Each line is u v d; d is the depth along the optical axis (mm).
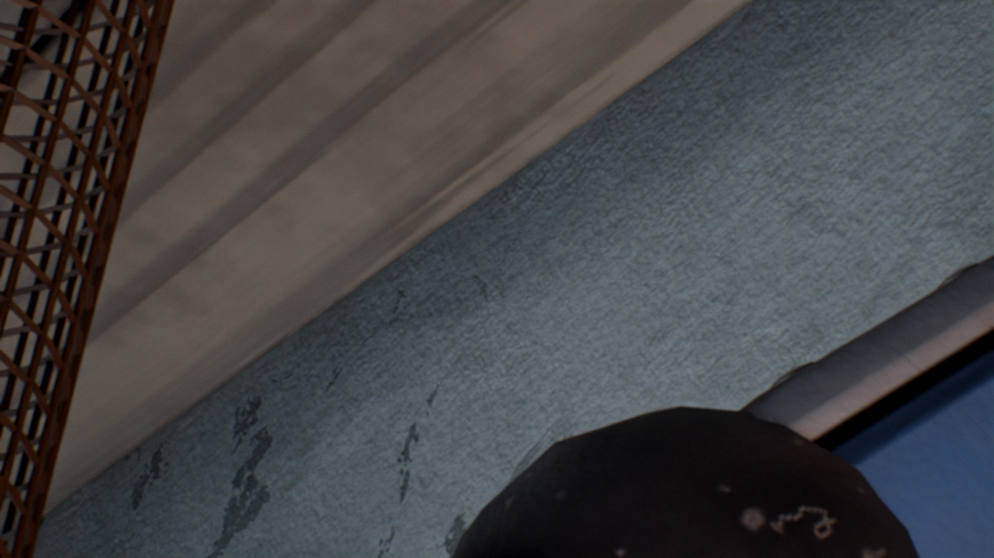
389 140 506
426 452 622
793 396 87
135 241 545
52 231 348
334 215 529
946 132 499
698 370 536
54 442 348
